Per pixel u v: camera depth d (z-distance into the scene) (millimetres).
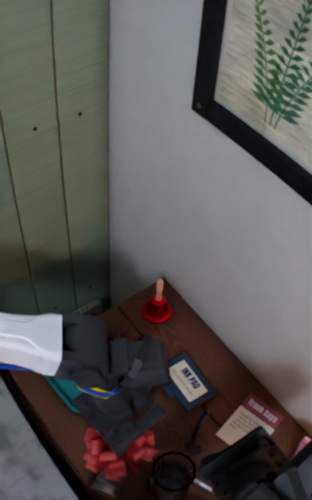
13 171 997
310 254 731
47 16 801
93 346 604
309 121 607
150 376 652
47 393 984
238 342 1031
